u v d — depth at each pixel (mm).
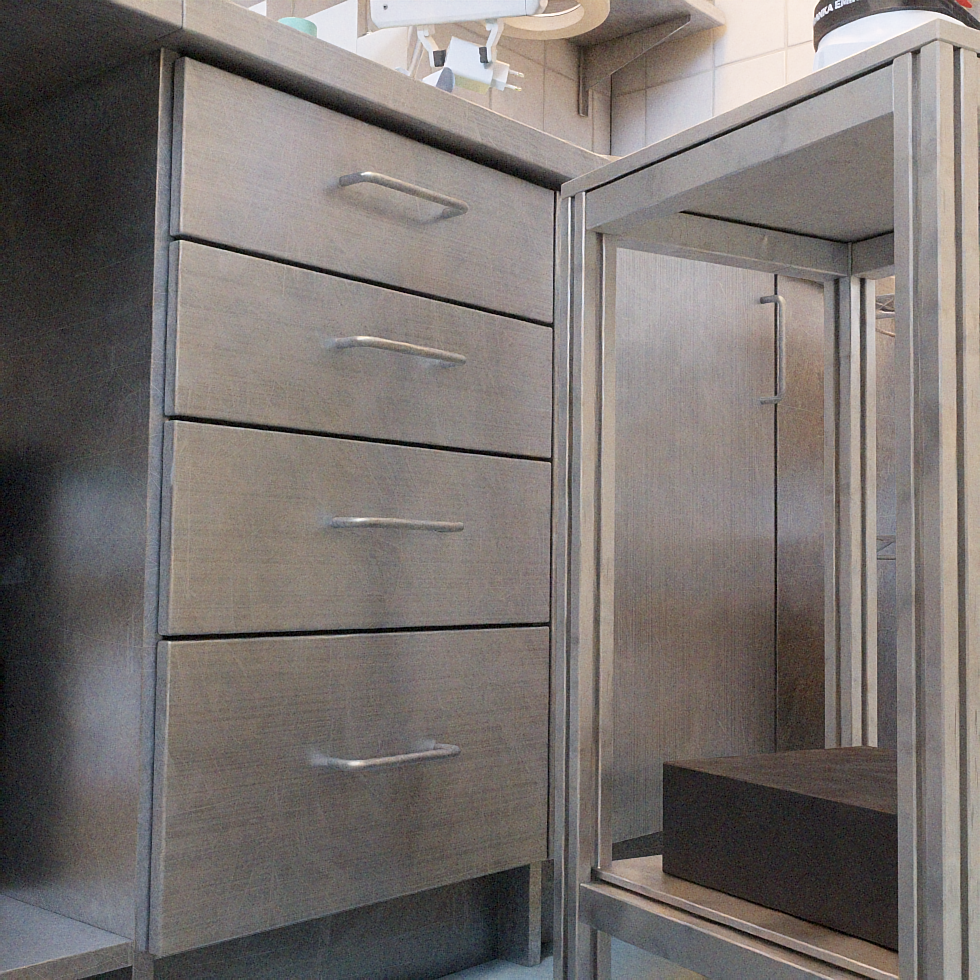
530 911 1408
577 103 2522
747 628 1738
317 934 1239
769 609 1784
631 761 1528
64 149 1175
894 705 2084
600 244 1245
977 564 867
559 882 1215
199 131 1087
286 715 1138
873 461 1409
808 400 1895
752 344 1771
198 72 1088
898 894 868
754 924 1018
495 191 1373
